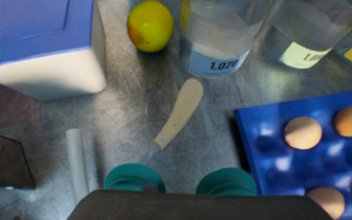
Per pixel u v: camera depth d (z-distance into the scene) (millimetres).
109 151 256
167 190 240
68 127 266
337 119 250
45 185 234
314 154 238
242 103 291
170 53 321
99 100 283
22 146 252
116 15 351
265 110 259
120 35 332
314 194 204
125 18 349
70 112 274
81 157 209
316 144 237
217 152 261
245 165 256
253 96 297
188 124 275
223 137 270
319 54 272
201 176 248
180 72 308
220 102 290
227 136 270
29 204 223
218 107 287
